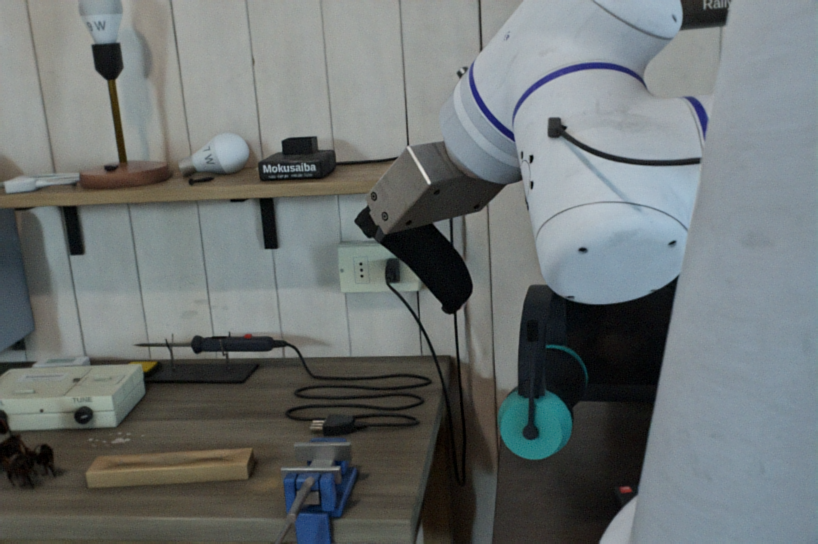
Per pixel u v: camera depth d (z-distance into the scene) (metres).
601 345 1.222
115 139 1.423
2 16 1.392
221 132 1.398
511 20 0.695
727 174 0.245
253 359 1.481
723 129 0.245
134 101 1.402
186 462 1.090
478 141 0.733
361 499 1.021
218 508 1.022
